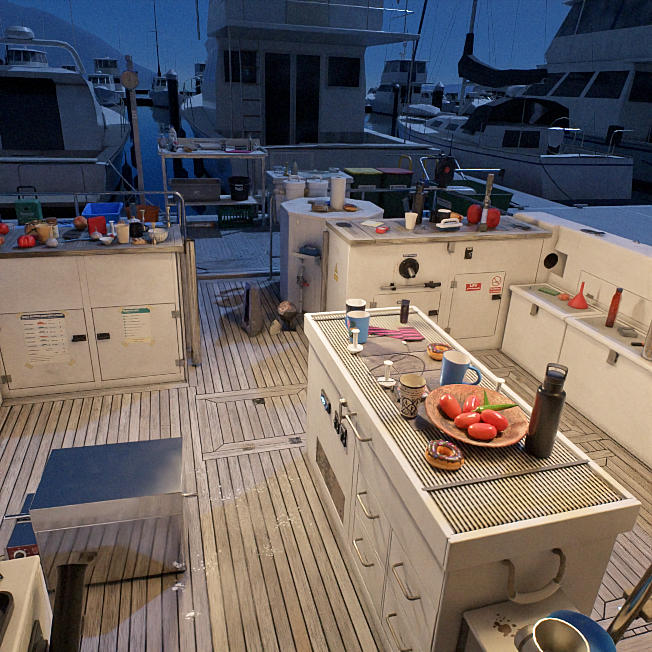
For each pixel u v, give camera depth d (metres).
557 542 1.270
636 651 1.414
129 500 1.741
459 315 3.533
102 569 1.829
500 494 1.322
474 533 1.192
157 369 3.093
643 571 2.011
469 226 3.501
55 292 2.768
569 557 1.339
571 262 3.395
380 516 1.637
